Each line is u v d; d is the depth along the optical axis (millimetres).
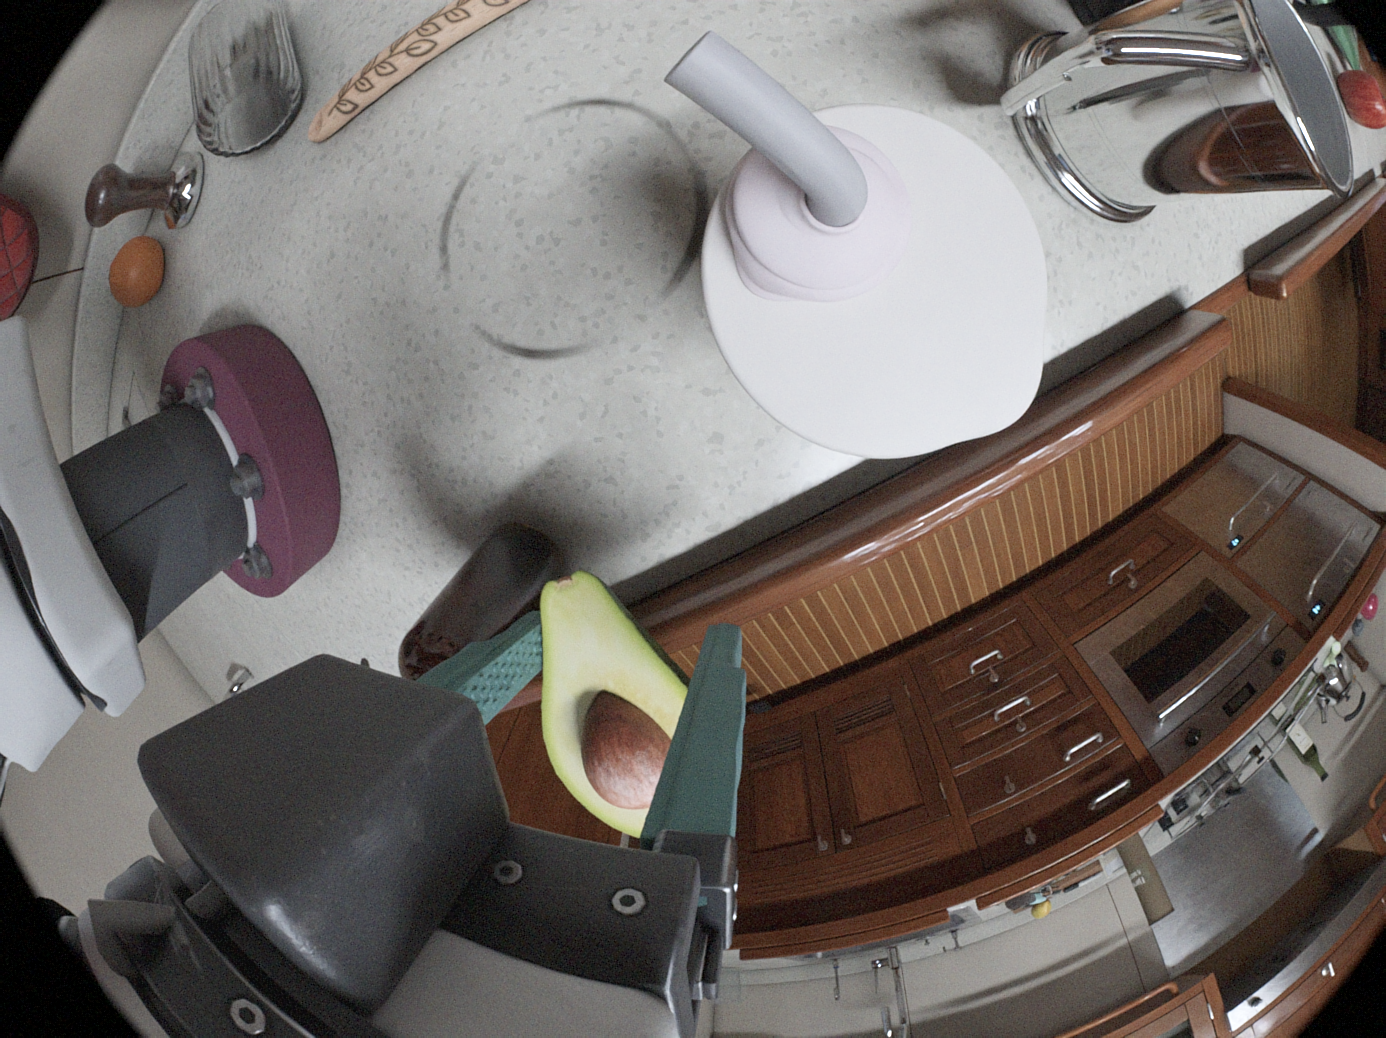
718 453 188
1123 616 895
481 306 162
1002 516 1194
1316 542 475
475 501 201
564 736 139
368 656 262
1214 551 780
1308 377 819
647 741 126
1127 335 153
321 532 191
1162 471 1102
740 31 111
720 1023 813
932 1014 595
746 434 184
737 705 97
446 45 100
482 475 195
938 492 160
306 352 166
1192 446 1051
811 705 1344
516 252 152
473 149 131
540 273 156
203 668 345
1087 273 144
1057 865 520
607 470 193
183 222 109
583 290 160
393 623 243
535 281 158
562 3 101
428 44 95
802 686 1501
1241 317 810
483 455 191
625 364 173
